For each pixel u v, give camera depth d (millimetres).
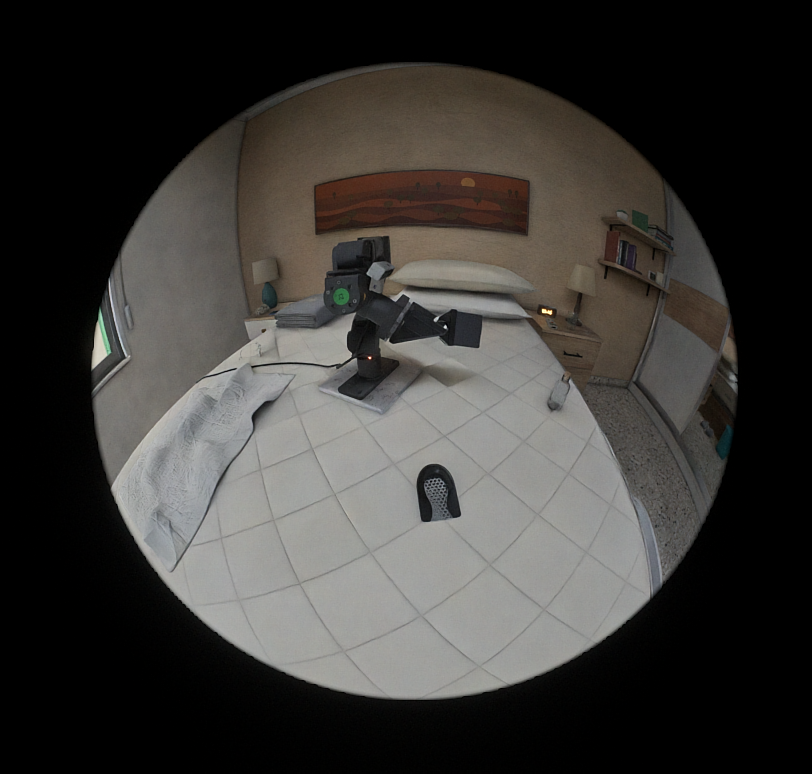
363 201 1137
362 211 1179
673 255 669
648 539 346
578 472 343
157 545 121
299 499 312
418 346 780
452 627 155
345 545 256
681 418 822
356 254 354
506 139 751
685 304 736
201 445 338
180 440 340
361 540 266
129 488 174
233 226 1215
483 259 1288
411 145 886
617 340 1359
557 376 629
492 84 414
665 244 660
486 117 660
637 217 724
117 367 458
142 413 692
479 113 647
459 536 273
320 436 434
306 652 100
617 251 871
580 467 351
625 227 790
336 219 1221
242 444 390
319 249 1379
